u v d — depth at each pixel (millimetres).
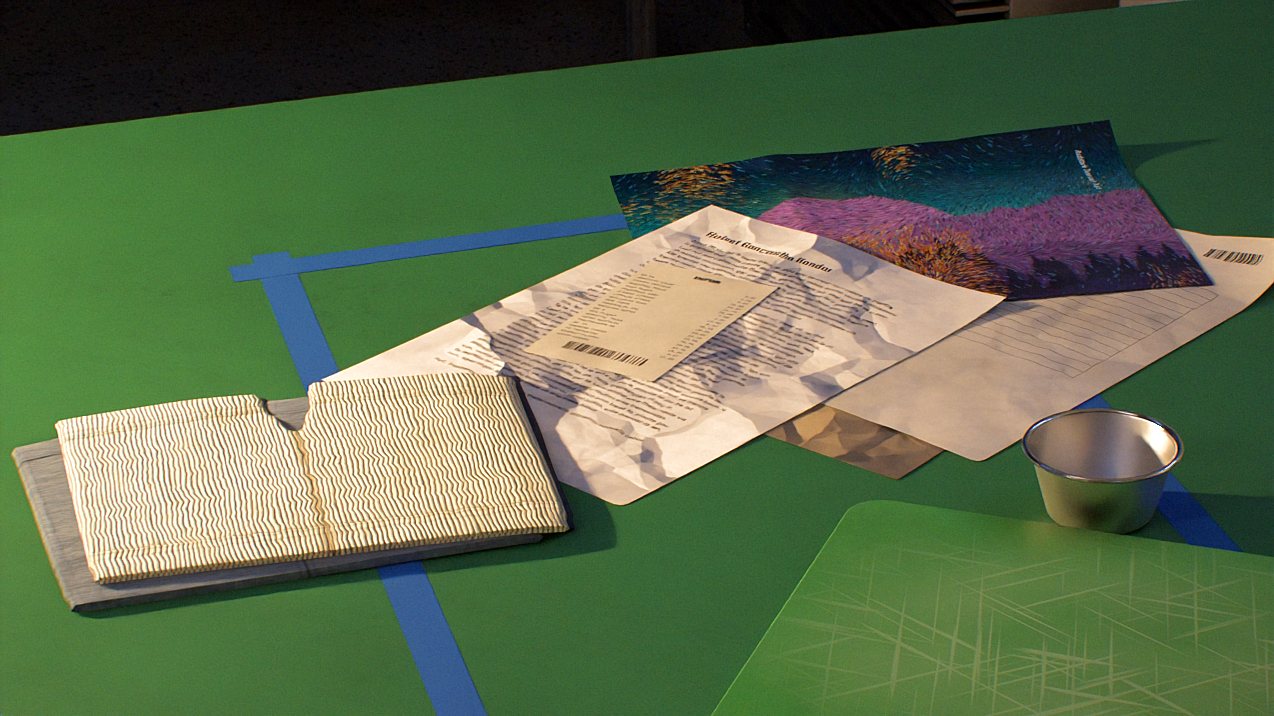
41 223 1994
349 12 4729
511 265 1926
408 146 2085
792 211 1976
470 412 1741
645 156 2063
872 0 3772
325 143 2093
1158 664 1505
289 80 4502
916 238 1943
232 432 1726
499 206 2000
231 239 1966
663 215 1981
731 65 2196
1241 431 1727
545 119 2120
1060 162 2036
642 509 1667
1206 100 2130
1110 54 2203
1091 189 2004
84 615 1584
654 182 2023
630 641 1555
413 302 1884
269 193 2025
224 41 4640
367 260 1935
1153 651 1515
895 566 1589
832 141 2079
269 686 1525
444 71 4518
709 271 1910
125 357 1830
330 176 2046
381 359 1820
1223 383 1776
